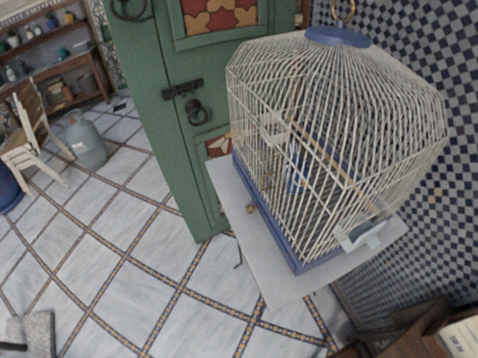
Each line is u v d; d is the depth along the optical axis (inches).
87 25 87.45
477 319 9.49
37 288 42.15
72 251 50.90
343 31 9.11
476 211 12.11
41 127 61.55
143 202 62.44
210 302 42.92
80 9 80.90
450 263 15.11
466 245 13.29
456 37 9.84
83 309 40.12
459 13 8.80
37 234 54.23
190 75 24.87
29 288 41.77
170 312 41.29
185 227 56.31
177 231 55.54
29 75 80.40
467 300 13.05
